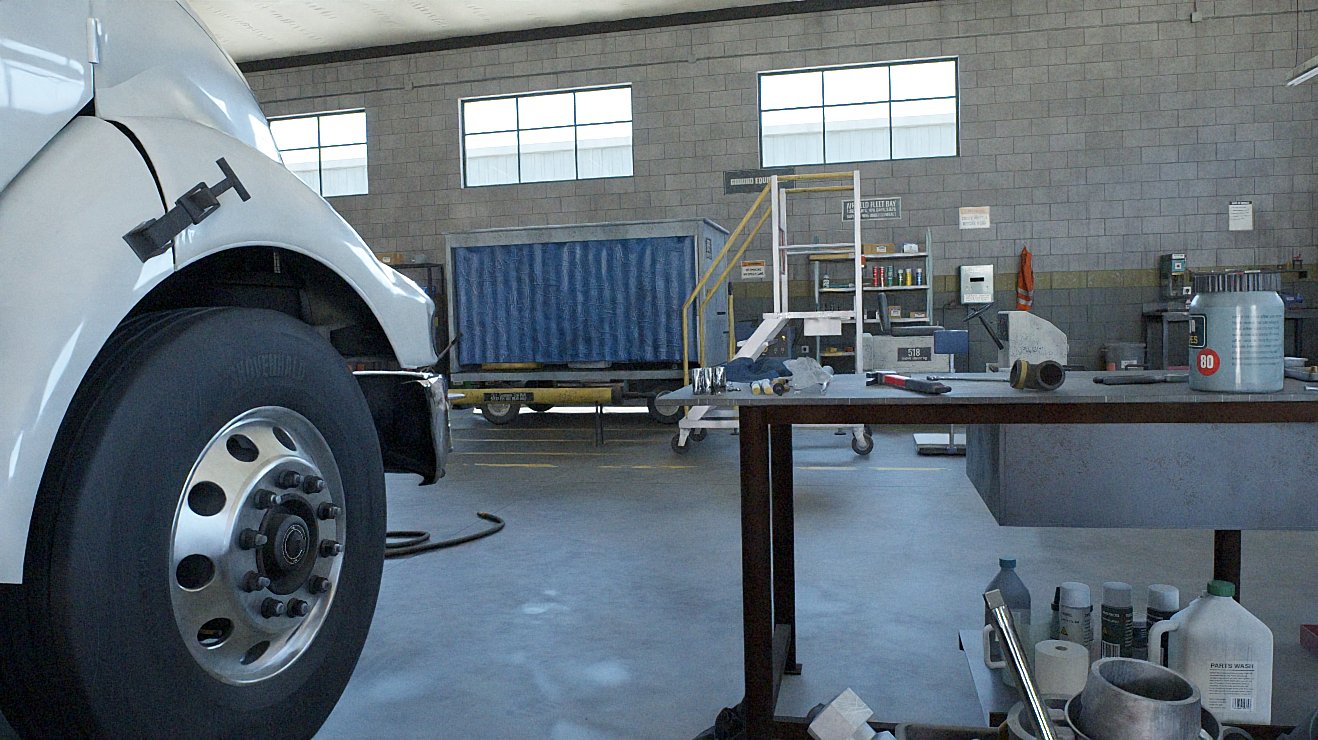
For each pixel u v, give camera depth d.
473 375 8.604
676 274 8.154
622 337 8.306
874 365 8.121
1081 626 2.023
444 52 12.007
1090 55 10.232
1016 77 10.428
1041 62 10.356
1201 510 1.693
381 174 12.319
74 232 1.477
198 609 1.746
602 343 8.349
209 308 1.881
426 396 2.595
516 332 8.534
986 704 1.898
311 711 2.059
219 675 1.792
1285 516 1.660
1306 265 9.855
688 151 11.348
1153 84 10.101
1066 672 1.757
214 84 2.091
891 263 10.876
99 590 1.496
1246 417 1.625
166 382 1.656
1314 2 9.674
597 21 11.452
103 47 1.679
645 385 11.657
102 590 1.500
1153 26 10.062
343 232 2.207
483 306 8.597
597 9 11.021
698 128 11.303
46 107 1.538
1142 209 10.208
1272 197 9.893
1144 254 10.232
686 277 8.134
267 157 2.001
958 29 10.542
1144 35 10.090
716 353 8.750
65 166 1.541
